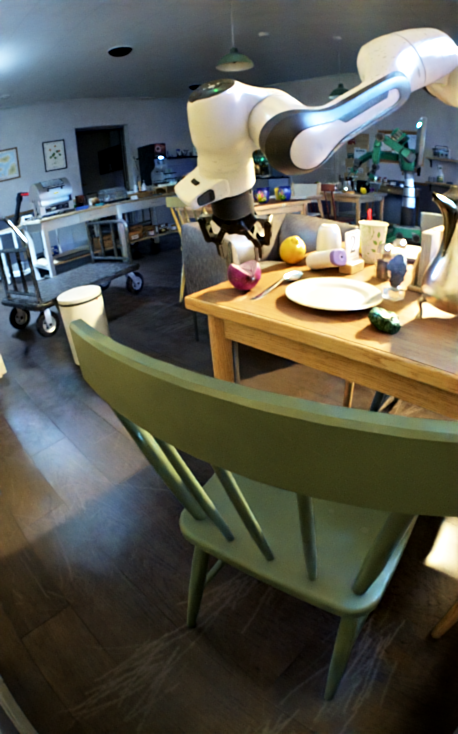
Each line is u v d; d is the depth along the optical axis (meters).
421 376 0.478
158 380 0.279
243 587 0.924
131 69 3.849
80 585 0.924
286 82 5.227
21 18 1.619
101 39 2.618
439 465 0.203
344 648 0.529
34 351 2.368
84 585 0.925
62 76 3.478
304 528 0.333
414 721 0.522
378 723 0.541
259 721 0.589
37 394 1.872
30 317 2.807
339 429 0.216
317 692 0.641
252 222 0.628
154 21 2.425
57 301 2.021
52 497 1.233
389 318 0.552
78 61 3.098
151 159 5.866
